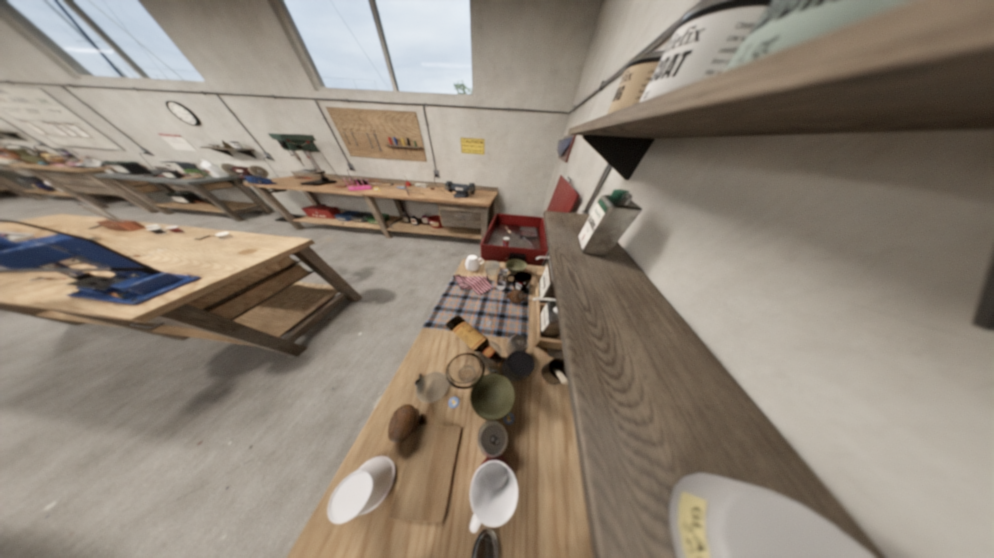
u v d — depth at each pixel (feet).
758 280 0.784
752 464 0.570
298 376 3.995
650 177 1.587
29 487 2.640
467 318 2.506
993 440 0.382
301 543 1.090
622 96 1.240
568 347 0.865
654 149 1.602
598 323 0.991
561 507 1.247
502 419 1.623
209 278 2.884
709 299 0.957
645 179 1.648
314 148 7.606
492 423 1.354
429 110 6.601
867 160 0.583
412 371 1.912
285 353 4.087
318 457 3.029
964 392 0.412
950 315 0.438
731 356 0.827
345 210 10.729
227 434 3.195
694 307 1.025
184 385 3.751
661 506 0.493
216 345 4.455
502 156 7.499
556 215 2.435
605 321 1.005
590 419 0.642
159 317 2.542
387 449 1.432
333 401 3.662
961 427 0.409
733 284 0.868
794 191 0.728
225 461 2.940
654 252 1.387
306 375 4.020
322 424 3.369
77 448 2.971
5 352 4.082
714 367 0.821
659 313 1.075
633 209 1.229
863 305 0.546
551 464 1.411
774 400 0.681
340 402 3.654
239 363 4.149
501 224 6.627
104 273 2.853
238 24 5.521
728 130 0.736
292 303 4.883
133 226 3.937
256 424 3.321
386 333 4.961
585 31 4.890
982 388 0.398
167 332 4.040
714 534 0.391
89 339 4.414
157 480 2.751
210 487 2.724
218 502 2.620
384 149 7.770
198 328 2.869
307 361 4.261
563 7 4.647
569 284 1.253
